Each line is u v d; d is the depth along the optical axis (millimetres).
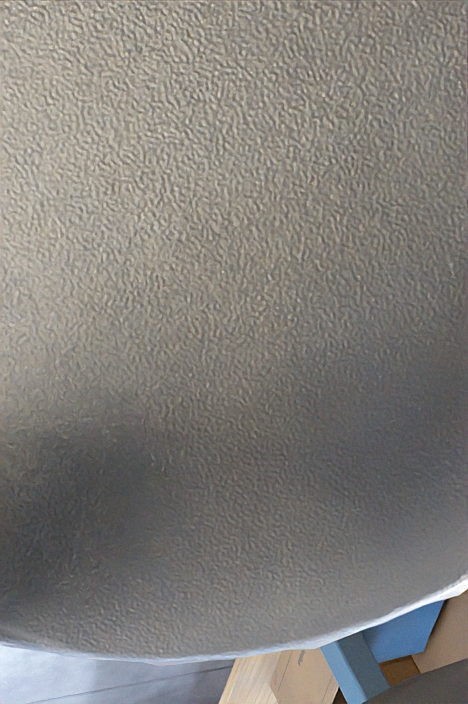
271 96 77
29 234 80
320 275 81
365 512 86
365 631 2027
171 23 76
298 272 81
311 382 83
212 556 87
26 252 80
